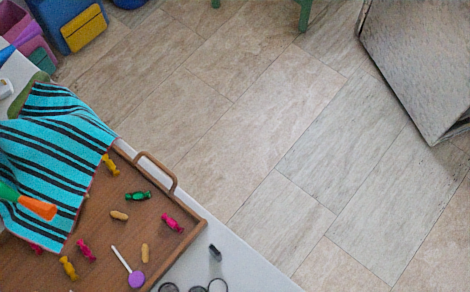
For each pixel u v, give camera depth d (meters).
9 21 1.789
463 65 1.372
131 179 0.973
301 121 1.831
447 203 1.667
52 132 0.960
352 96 1.872
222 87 1.909
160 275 0.871
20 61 1.126
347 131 1.806
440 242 1.607
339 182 1.718
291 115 1.844
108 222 0.935
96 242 0.918
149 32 2.043
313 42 1.991
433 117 1.630
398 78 1.762
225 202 1.700
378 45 1.813
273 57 1.964
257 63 1.954
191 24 2.054
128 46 2.015
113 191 0.963
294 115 1.843
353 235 1.631
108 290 0.877
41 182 0.942
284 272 1.586
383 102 1.856
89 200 0.956
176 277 0.894
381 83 1.894
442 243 1.605
